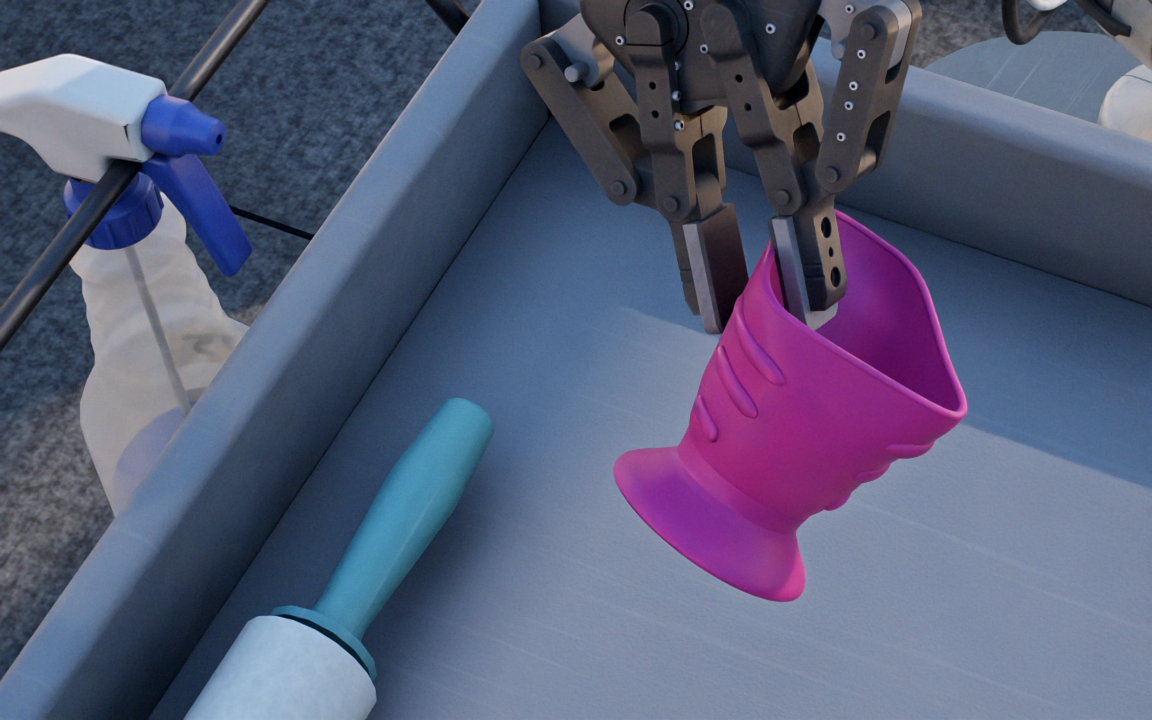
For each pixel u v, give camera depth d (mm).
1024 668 1075
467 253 1211
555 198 1227
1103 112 1560
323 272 1116
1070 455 1133
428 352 1180
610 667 1085
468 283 1201
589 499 1132
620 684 1080
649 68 924
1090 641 1081
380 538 1079
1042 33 1887
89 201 1089
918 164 1179
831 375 900
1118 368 1158
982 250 1199
